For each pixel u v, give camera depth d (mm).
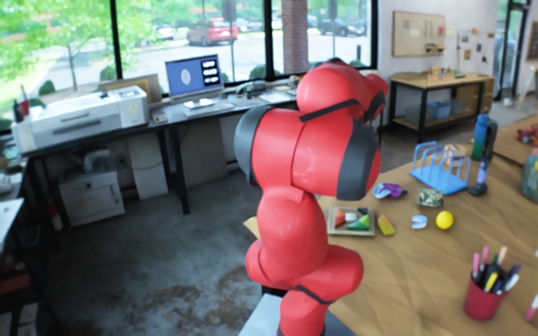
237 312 2074
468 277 978
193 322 1996
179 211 3208
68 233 2866
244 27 31228
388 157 4147
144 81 3200
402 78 4573
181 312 2072
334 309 953
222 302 2157
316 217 503
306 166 471
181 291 2250
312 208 501
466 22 5249
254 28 31621
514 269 751
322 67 527
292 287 714
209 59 3258
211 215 3132
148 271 2435
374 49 4494
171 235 2858
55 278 2300
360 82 556
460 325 810
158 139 3431
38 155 2324
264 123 500
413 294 950
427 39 4822
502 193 1438
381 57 4502
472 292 803
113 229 2940
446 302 898
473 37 5485
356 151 450
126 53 8199
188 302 2155
